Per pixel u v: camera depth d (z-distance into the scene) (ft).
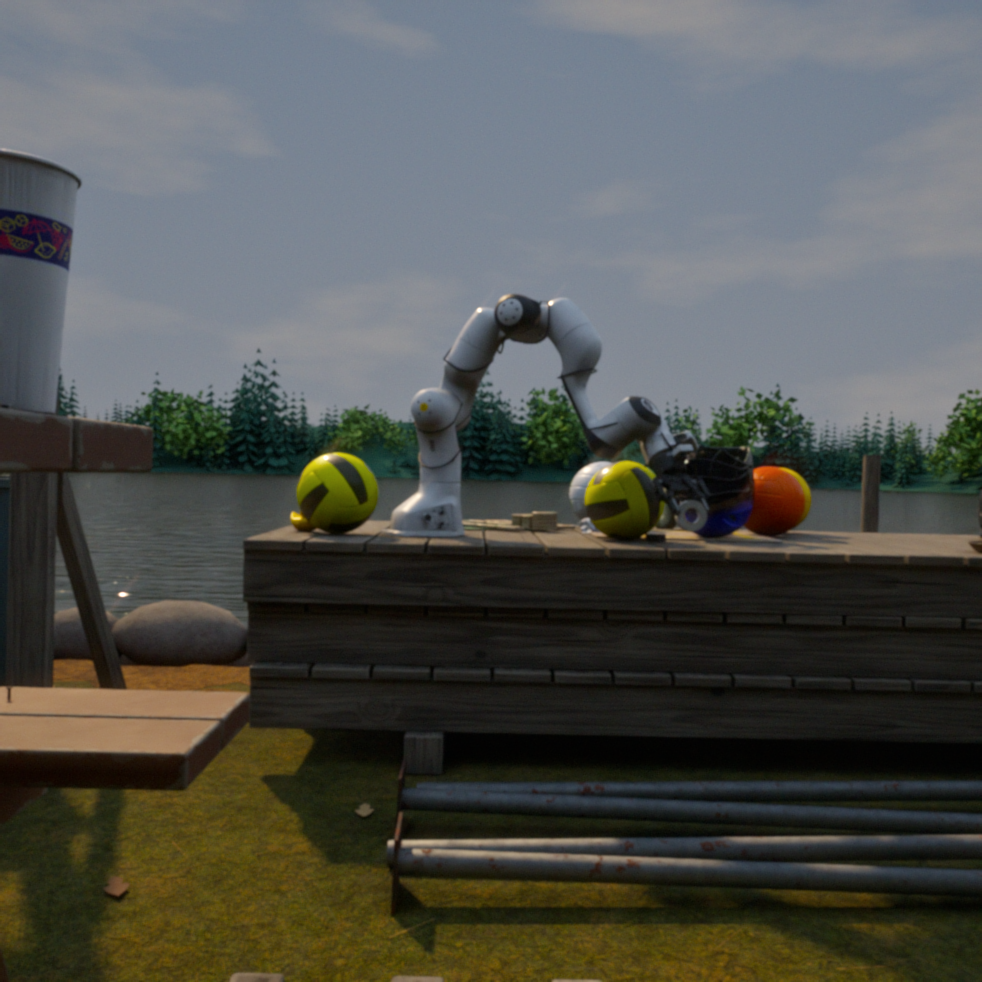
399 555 7.066
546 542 7.494
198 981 4.102
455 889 5.072
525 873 4.904
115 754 2.813
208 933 4.526
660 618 7.150
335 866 5.326
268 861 5.370
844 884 4.957
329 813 6.143
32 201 1.980
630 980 4.202
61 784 2.811
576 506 9.350
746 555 7.089
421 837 5.781
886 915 4.899
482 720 7.088
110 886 4.959
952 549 7.895
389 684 7.073
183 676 9.992
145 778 2.813
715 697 7.116
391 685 7.073
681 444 7.165
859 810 5.934
